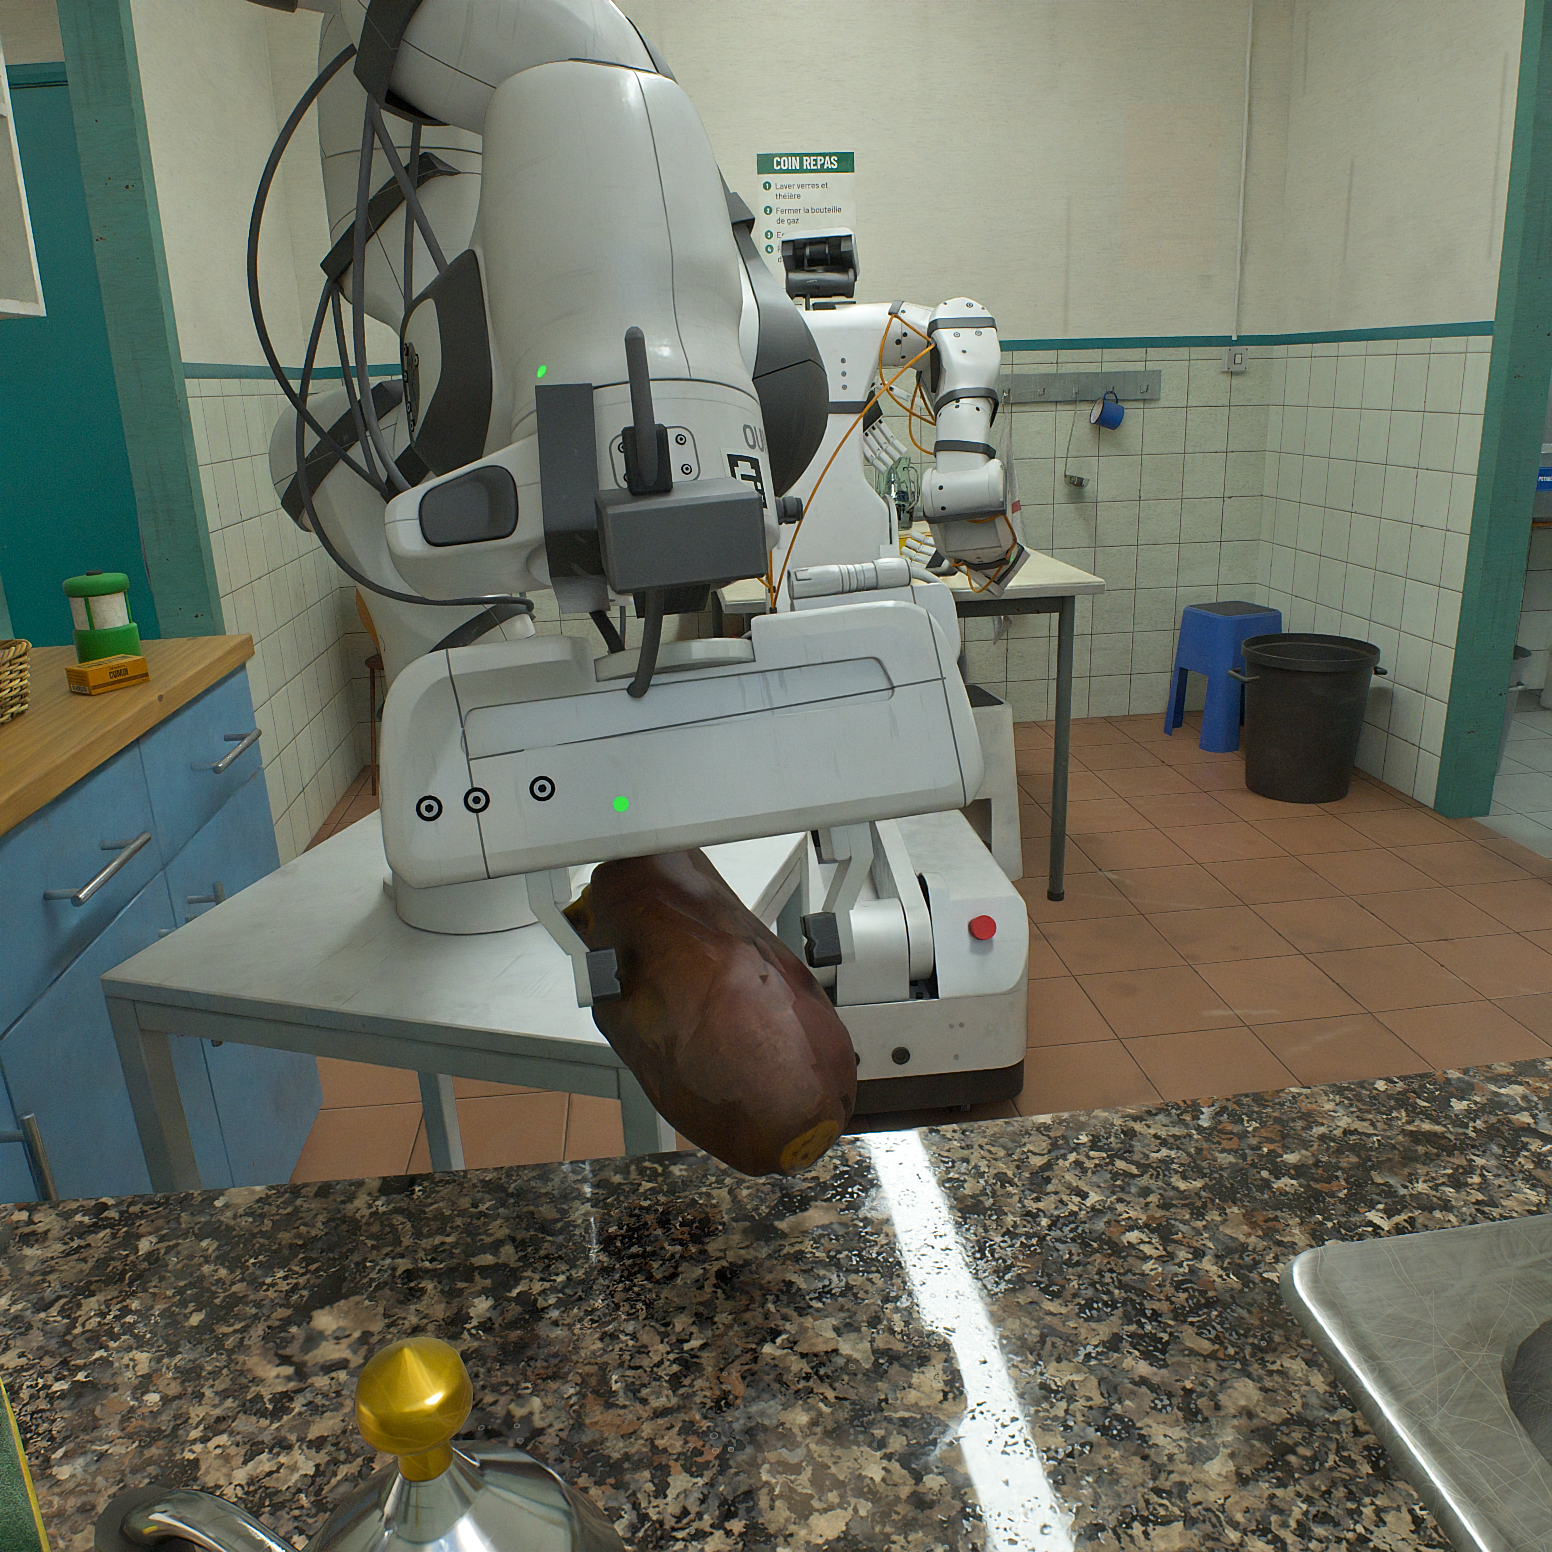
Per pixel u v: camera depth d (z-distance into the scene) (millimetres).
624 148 381
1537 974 2335
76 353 3513
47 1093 1069
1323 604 3707
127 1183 1211
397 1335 360
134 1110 858
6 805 1018
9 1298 376
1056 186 3667
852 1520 294
